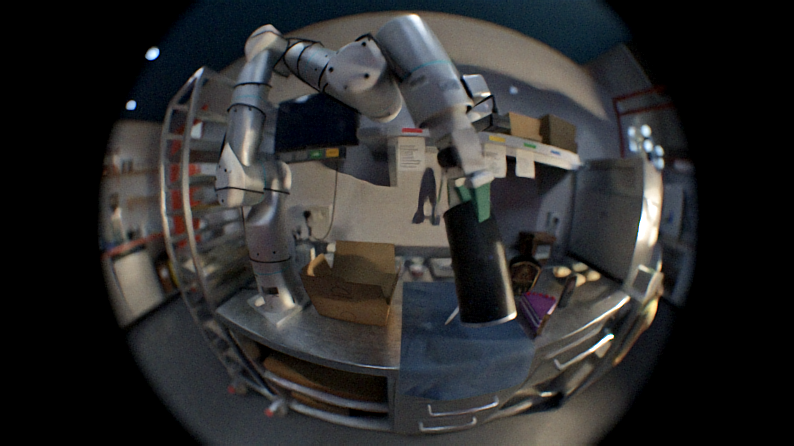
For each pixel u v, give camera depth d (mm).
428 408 313
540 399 419
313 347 307
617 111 524
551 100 651
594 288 371
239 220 800
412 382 272
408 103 220
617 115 542
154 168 655
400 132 469
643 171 214
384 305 369
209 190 776
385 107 296
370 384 433
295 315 403
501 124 228
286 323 363
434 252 833
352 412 527
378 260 541
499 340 324
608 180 446
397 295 553
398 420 364
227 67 644
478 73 666
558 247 800
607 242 459
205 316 915
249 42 183
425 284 621
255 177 308
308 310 436
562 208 776
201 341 627
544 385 475
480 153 219
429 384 268
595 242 545
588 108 612
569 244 755
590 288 409
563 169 559
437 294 554
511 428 365
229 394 377
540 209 787
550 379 460
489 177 217
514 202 790
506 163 755
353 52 178
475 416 355
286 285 413
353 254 550
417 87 192
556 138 507
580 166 482
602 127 622
